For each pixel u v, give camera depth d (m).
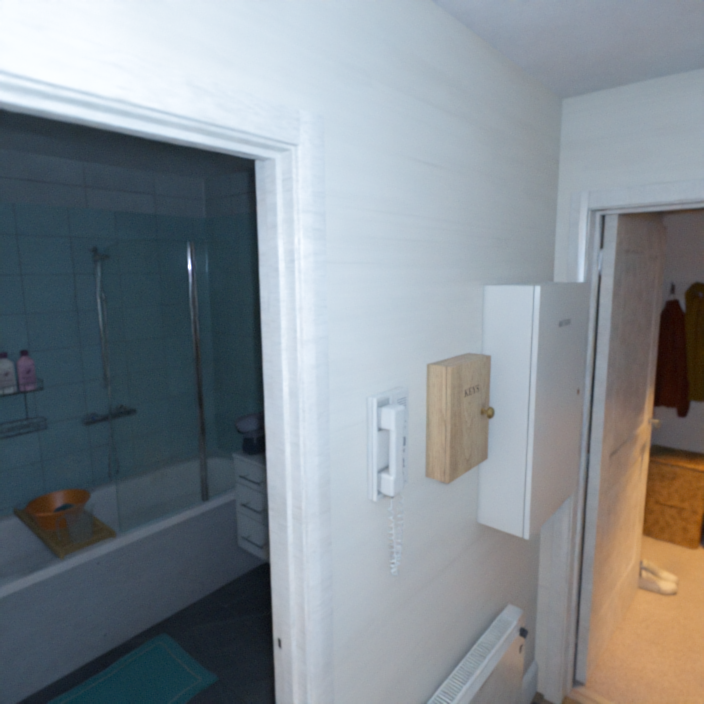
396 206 1.100
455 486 1.436
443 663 1.480
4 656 2.038
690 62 1.484
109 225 2.849
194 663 2.302
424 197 1.181
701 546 3.250
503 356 1.437
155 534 2.503
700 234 3.290
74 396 2.790
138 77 0.635
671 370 3.363
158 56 0.668
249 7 0.769
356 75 0.965
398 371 1.164
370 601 1.163
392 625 1.245
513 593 1.873
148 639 2.474
